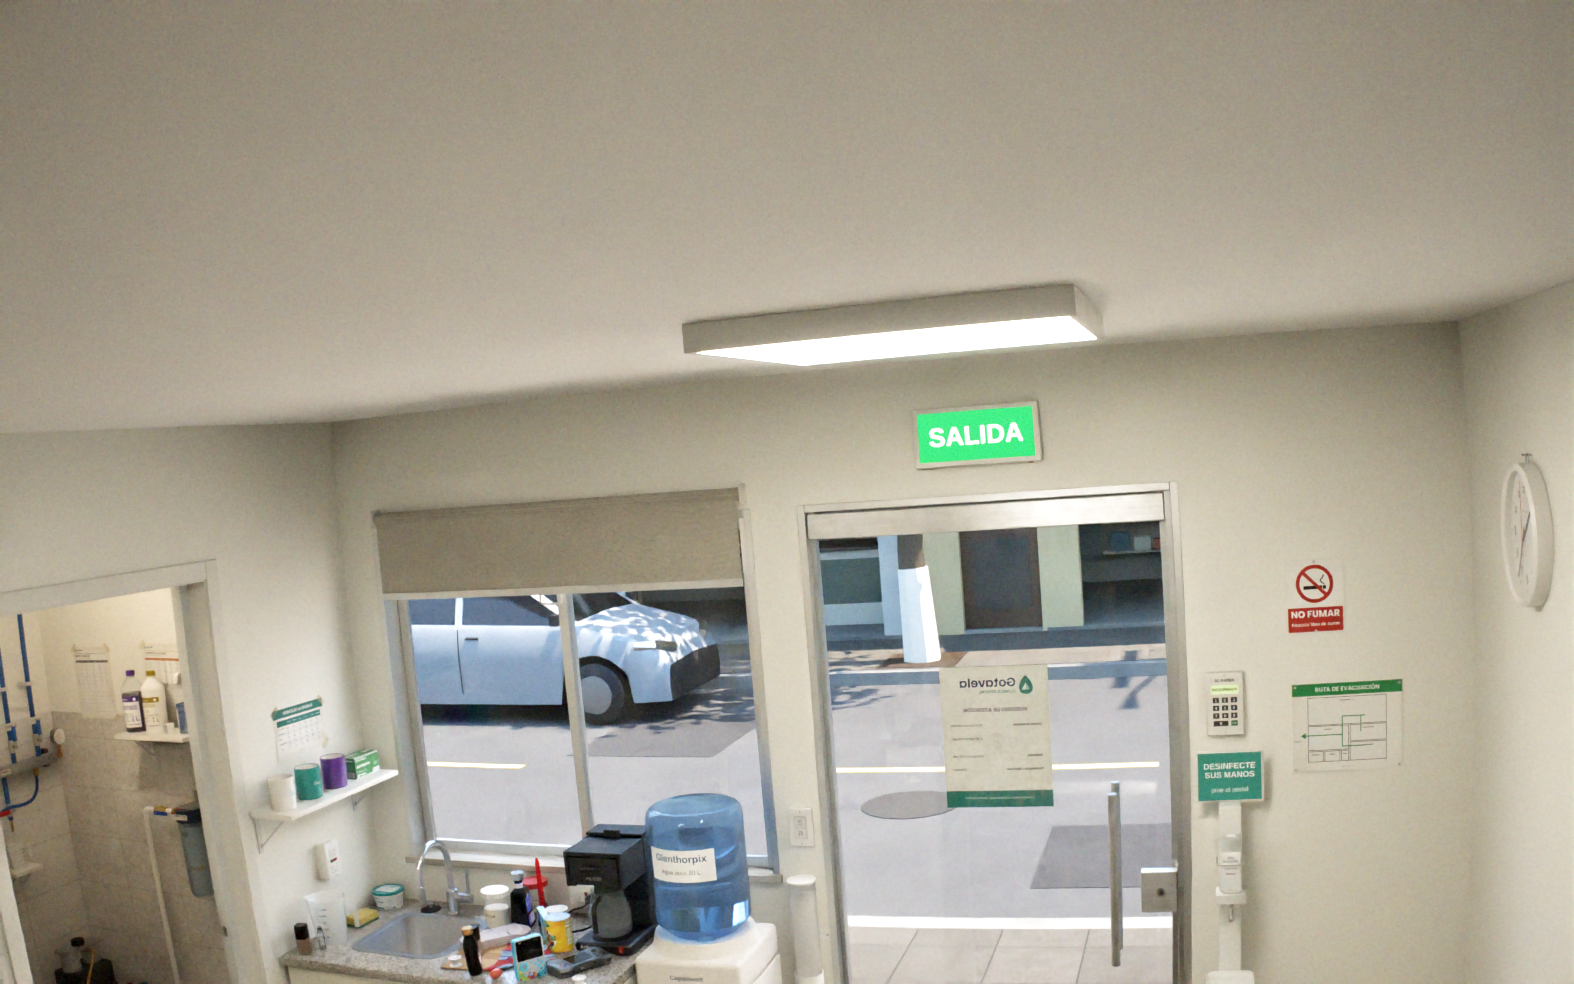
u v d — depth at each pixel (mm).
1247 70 700
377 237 1021
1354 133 872
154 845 4514
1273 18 600
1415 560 3157
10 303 1076
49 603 2907
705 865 3398
